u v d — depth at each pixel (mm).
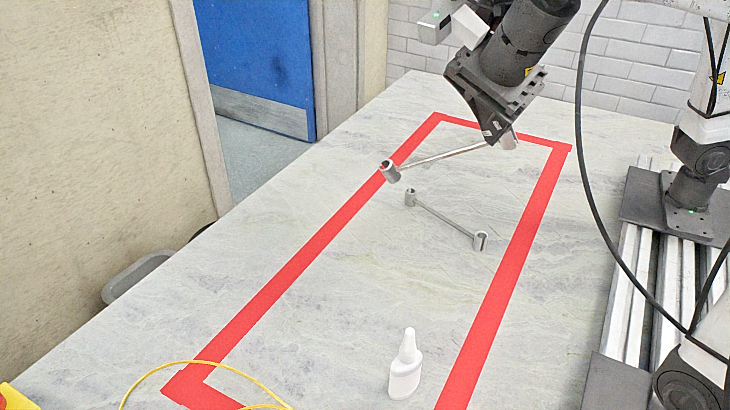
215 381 616
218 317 699
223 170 1658
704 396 415
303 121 2488
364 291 743
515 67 498
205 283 753
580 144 361
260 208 909
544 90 2156
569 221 888
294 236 846
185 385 611
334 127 2469
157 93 1323
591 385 566
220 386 611
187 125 1454
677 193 828
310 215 894
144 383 613
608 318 685
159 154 1396
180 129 1435
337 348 659
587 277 773
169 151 1425
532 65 499
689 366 418
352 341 668
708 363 403
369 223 877
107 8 1127
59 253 1218
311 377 622
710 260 752
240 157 2441
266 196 941
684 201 822
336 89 2331
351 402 595
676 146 798
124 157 1296
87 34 1105
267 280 760
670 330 639
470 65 529
